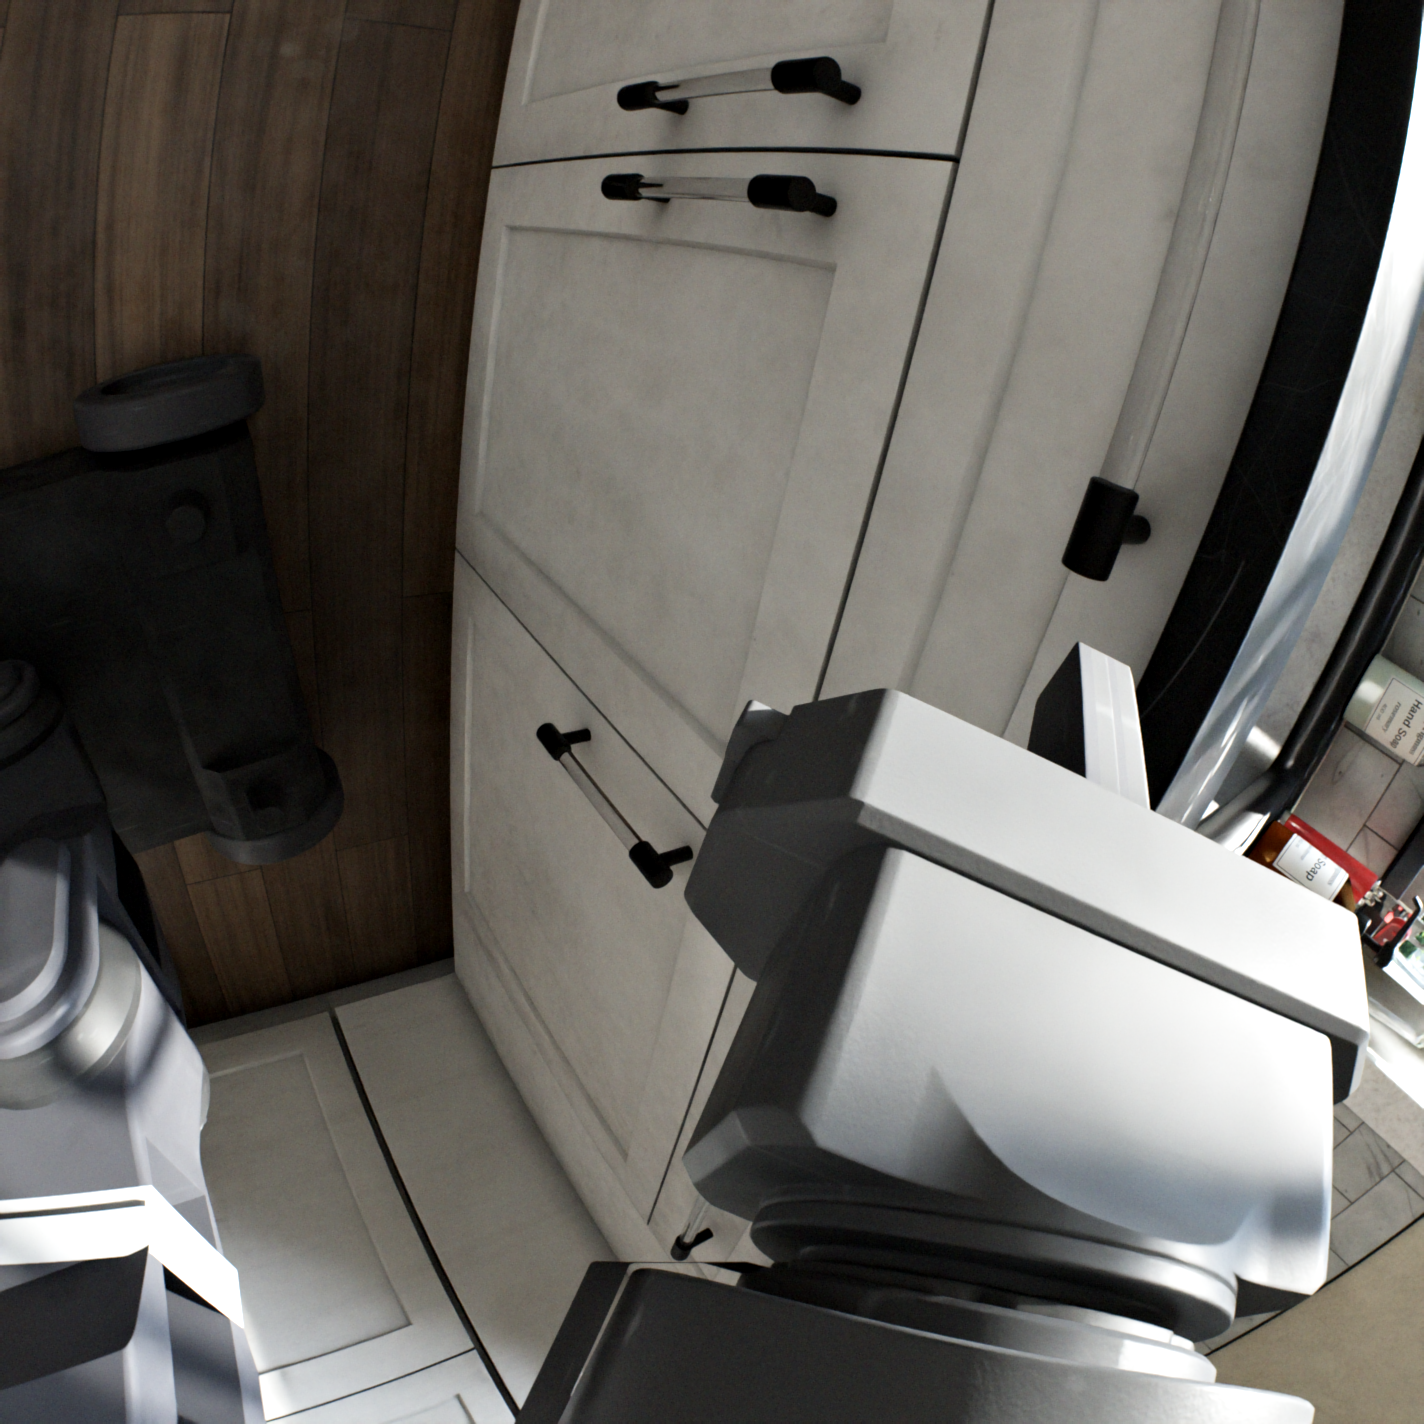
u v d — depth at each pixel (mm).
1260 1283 64
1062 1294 63
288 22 558
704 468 511
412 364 871
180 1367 281
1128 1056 82
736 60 392
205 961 1139
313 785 886
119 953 380
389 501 951
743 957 130
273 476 846
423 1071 1168
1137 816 105
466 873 1146
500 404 771
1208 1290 59
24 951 331
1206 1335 68
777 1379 52
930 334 340
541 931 931
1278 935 95
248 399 650
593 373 608
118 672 696
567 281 618
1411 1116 594
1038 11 241
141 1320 225
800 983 88
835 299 381
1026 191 278
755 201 356
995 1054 80
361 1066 1146
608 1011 808
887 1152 71
